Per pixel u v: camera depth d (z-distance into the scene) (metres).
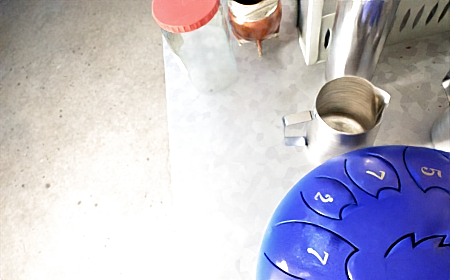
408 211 0.264
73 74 1.813
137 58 1.770
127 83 1.708
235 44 0.573
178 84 0.560
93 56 1.842
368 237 0.262
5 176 1.609
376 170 0.301
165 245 1.310
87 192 1.481
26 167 1.607
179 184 0.481
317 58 0.513
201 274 0.422
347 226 0.273
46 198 1.510
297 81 0.516
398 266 0.245
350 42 0.378
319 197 0.304
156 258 1.295
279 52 0.547
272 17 0.472
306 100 0.499
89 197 1.468
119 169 1.499
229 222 0.443
